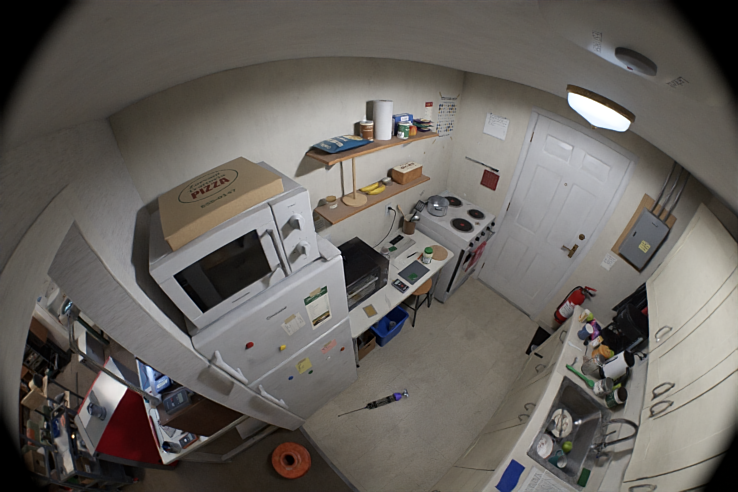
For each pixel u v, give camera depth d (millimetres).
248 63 593
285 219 605
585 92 351
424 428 1581
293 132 1008
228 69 610
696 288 344
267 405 1010
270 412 1078
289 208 594
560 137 1264
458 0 116
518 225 1953
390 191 1529
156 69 198
